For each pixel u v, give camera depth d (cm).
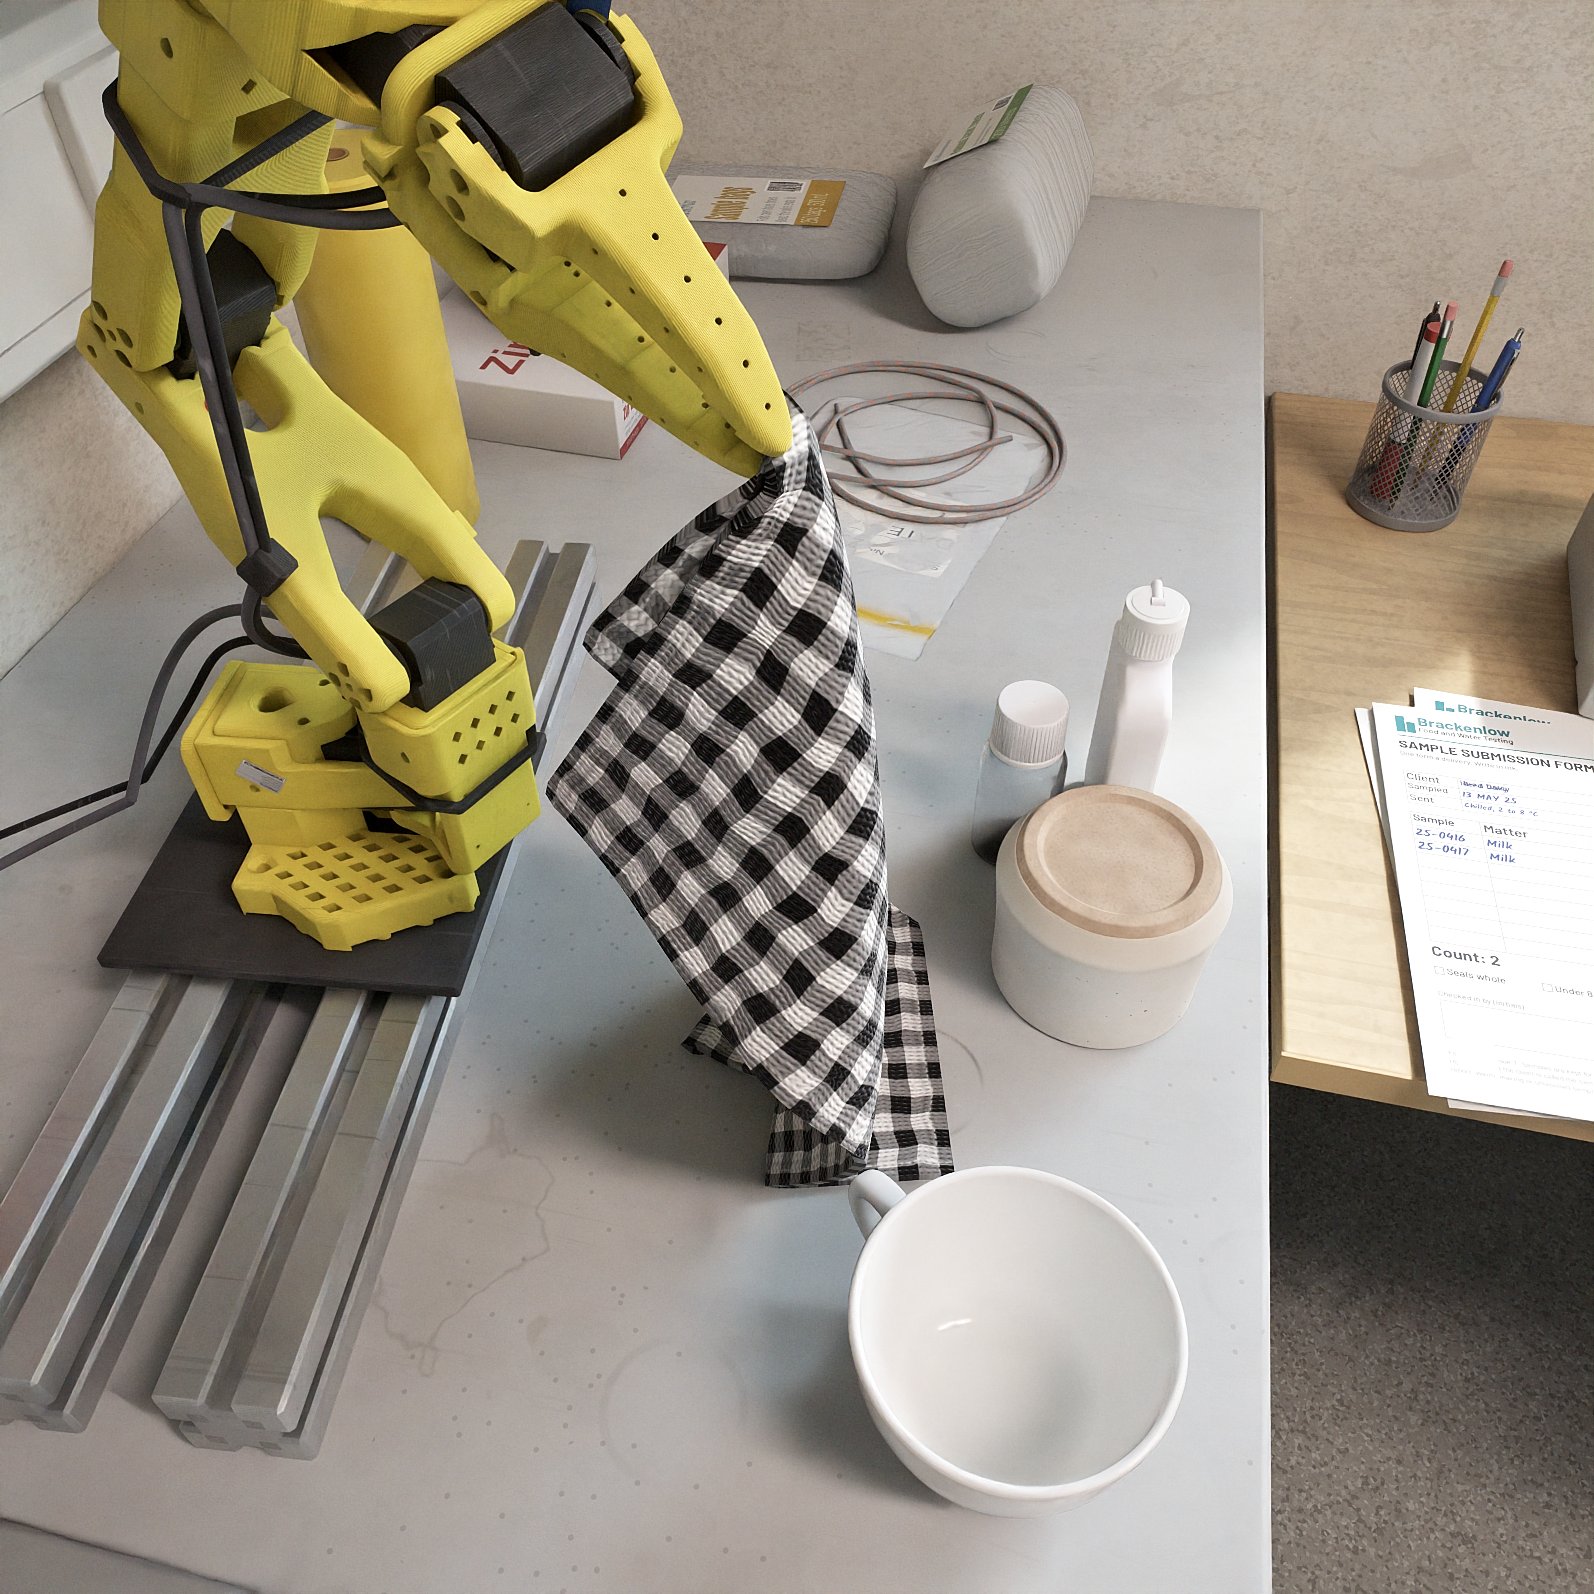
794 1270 45.7
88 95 59.2
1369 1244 140.9
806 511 30.0
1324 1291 137.4
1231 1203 47.3
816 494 30.0
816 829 33.6
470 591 43.7
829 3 103.3
